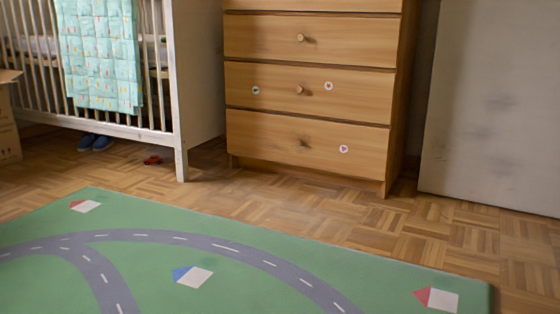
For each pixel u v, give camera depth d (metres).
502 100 1.600
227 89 1.949
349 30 1.630
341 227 1.552
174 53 1.737
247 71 1.876
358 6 1.590
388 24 1.561
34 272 1.262
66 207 1.654
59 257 1.337
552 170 1.587
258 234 1.475
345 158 1.789
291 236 1.465
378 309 1.125
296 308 1.124
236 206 1.703
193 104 1.918
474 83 1.628
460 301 1.153
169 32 1.718
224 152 2.325
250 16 1.794
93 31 1.888
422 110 2.029
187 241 1.435
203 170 2.069
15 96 2.405
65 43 1.972
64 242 1.421
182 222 1.552
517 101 1.578
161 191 1.831
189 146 1.938
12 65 2.364
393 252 1.399
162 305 1.129
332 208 1.697
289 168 2.006
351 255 1.358
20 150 2.133
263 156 1.967
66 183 1.900
